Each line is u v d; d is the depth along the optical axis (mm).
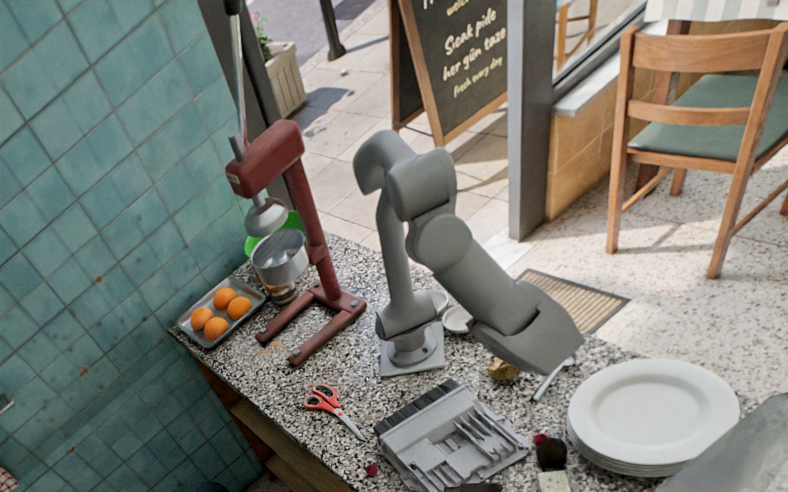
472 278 707
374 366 1260
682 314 1953
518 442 997
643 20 2032
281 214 1147
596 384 949
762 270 1904
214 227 1634
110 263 1548
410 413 1104
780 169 2064
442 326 1217
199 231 1619
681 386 891
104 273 1557
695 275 2005
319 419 1255
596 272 2199
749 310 1856
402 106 2808
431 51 2438
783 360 1732
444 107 2579
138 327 1711
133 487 2113
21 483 1850
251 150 1078
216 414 2093
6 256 1407
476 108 2617
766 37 1365
